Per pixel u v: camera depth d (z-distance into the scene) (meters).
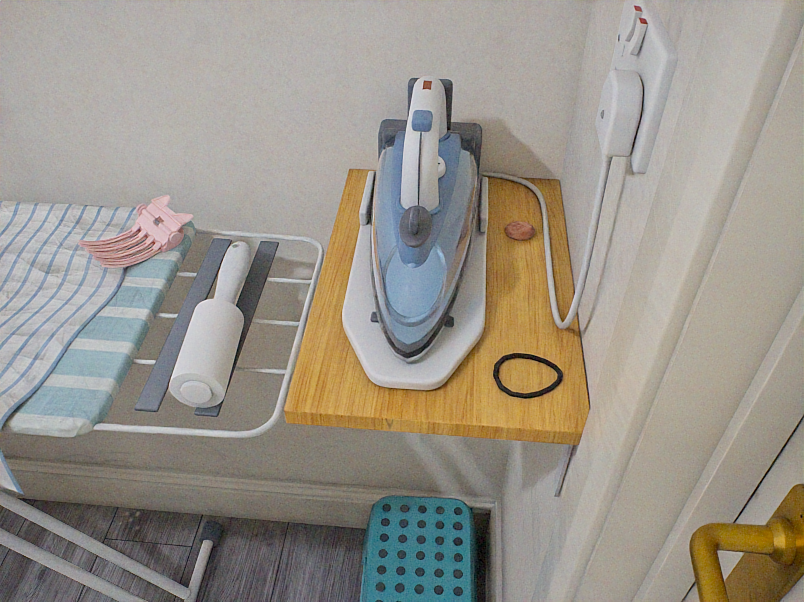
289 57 0.795
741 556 0.476
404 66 0.790
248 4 0.758
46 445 1.419
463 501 1.398
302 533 1.490
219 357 0.657
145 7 0.770
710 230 0.339
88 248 0.775
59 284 0.782
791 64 0.277
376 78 0.804
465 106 0.817
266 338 1.130
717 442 0.445
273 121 0.855
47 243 0.837
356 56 0.787
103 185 0.946
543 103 0.806
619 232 0.547
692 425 0.436
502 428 0.594
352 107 0.832
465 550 1.214
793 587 0.404
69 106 0.866
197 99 0.843
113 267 0.780
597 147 0.654
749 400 0.404
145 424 1.333
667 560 0.532
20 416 0.648
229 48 0.795
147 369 1.215
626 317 0.448
